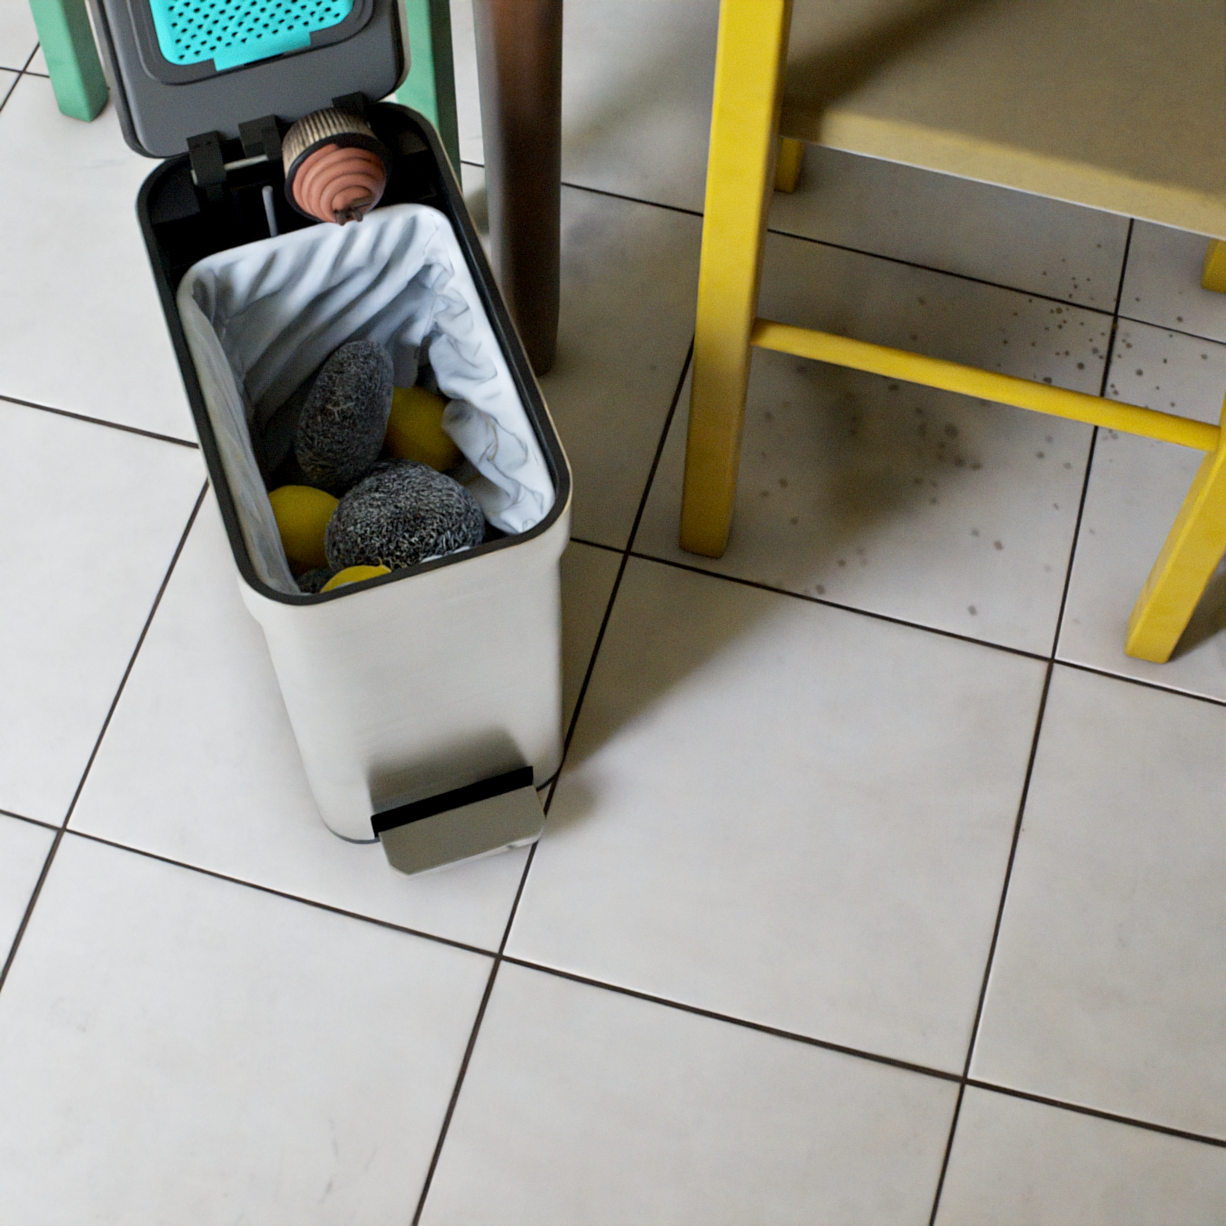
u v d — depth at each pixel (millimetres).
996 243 1659
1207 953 1378
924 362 1274
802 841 1413
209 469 1131
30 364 1587
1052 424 1577
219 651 1473
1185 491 1551
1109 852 1412
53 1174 1292
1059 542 1528
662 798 1426
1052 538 1529
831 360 1284
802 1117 1322
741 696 1464
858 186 1683
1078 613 1500
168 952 1366
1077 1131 1319
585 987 1361
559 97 1324
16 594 1491
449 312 1249
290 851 1402
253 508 1155
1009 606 1501
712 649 1481
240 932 1374
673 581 1506
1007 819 1423
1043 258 1653
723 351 1289
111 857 1397
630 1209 1292
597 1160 1307
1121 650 1486
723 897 1393
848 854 1409
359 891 1390
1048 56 1158
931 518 1535
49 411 1568
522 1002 1355
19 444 1552
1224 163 1124
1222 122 1138
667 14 1771
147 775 1426
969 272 1644
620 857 1405
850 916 1388
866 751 1445
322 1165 1301
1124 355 1609
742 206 1164
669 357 1598
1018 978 1368
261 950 1368
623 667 1473
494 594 1164
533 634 1223
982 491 1547
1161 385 1596
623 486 1543
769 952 1375
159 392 1576
